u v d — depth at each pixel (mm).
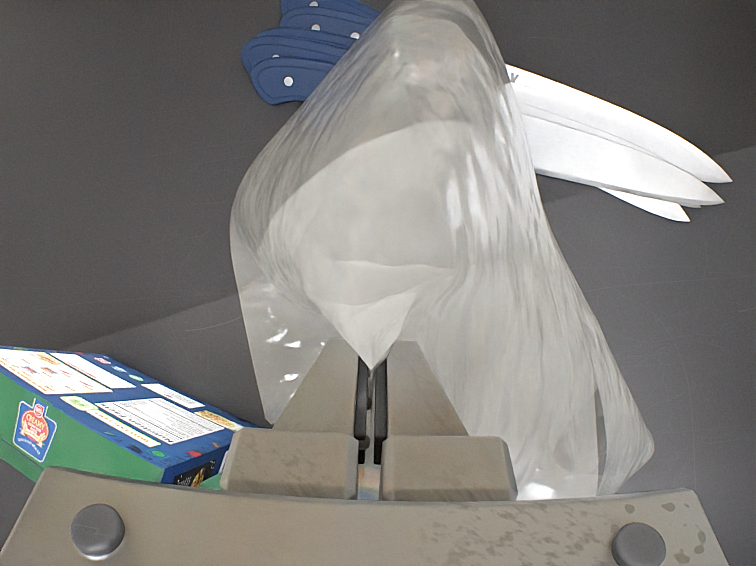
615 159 285
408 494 62
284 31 316
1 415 178
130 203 331
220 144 332
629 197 296
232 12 352
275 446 67
